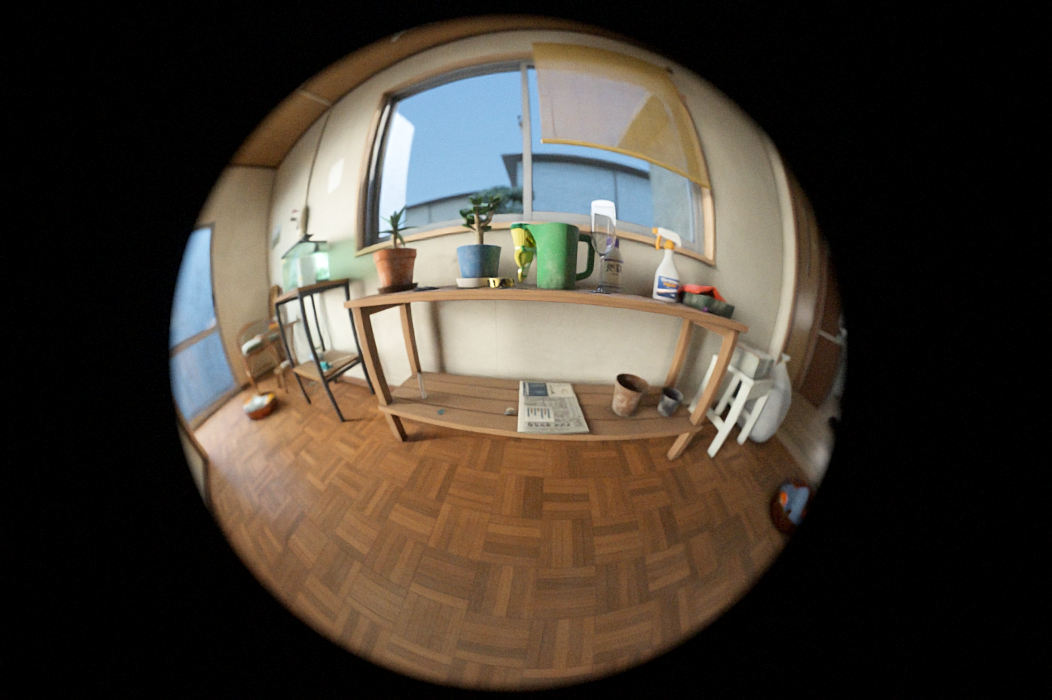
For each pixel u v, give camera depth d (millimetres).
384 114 332
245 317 618
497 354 769
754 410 374
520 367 777
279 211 530
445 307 720
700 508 278
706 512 252
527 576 249
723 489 285
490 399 651
